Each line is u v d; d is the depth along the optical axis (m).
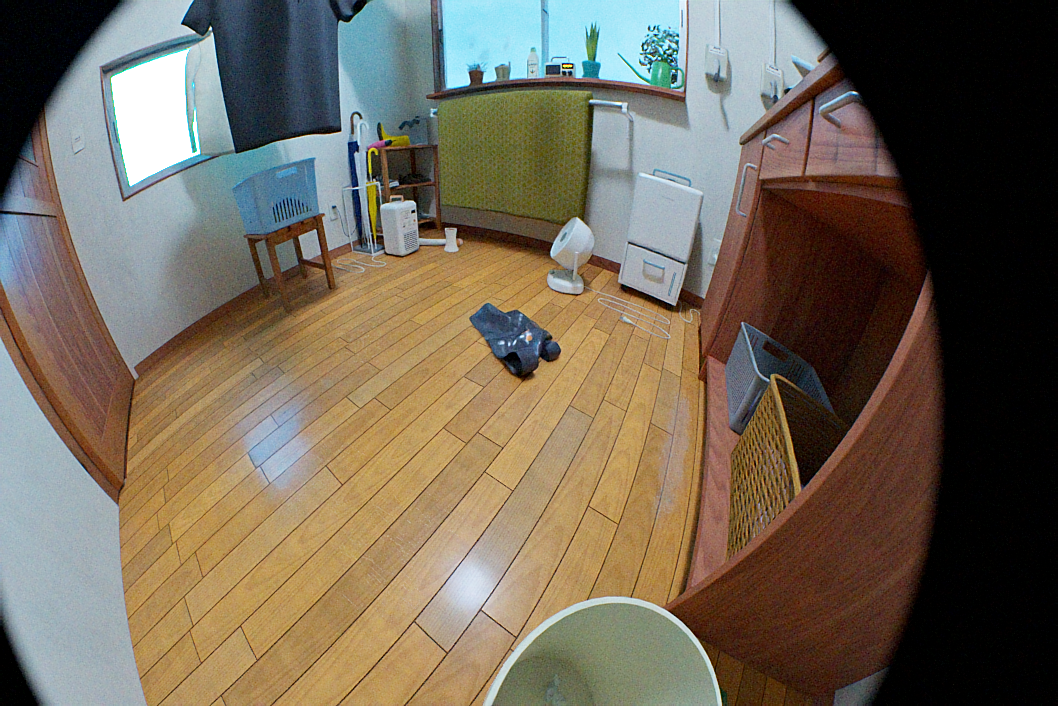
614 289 1.309
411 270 1.495
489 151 1.355
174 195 0.859
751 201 0.450
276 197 0.948
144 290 0.919
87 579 0.254
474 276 1.392
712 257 1.047
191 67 0.497
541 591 0.447
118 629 0.273
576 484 0.588
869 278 0.225
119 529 0.465
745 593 0.239
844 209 0.131
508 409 0.750
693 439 0.644
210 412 0.790
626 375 0.833
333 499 0.584
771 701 0.198
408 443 0.685
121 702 0.165
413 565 0.490
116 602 0.313
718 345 0.713
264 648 0.366
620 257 1.422
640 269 1.163
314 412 0.769
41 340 0.272
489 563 0.488
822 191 0.147
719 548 0.359
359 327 1.083
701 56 0.535
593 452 0.642
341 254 1.855
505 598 0.444
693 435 0.653
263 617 0.404
